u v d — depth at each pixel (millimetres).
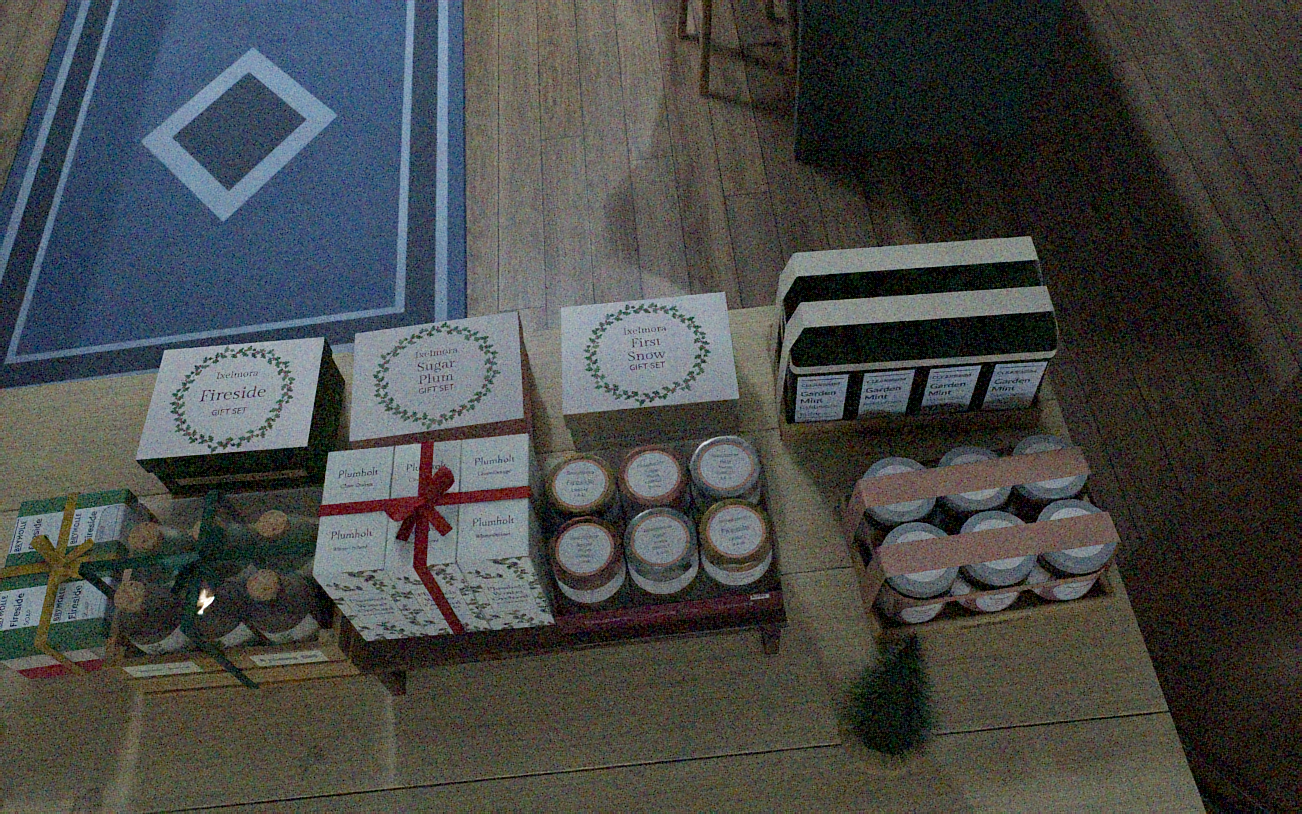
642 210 2473
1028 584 978
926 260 1077
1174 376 2104
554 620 981
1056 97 2577
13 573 1066
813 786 970
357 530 888
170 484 1182
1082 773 959
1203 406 2061
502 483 903
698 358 1147
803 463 1162
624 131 2630
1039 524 991
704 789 976
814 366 1068
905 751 967
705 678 1035
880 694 877
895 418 1145
